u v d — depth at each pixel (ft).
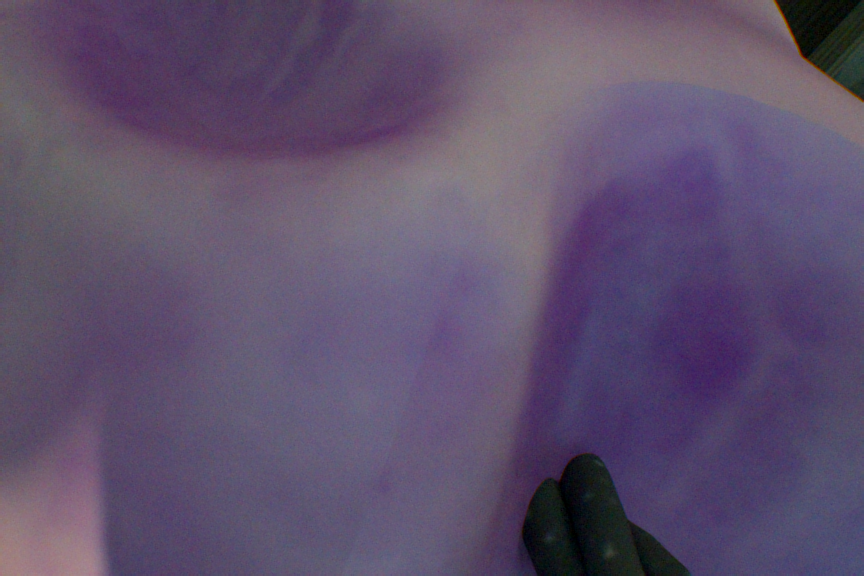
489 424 0.275
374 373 0.265
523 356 0.279
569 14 0.311
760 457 0.330
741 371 0.324
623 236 0.312
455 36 0.301
